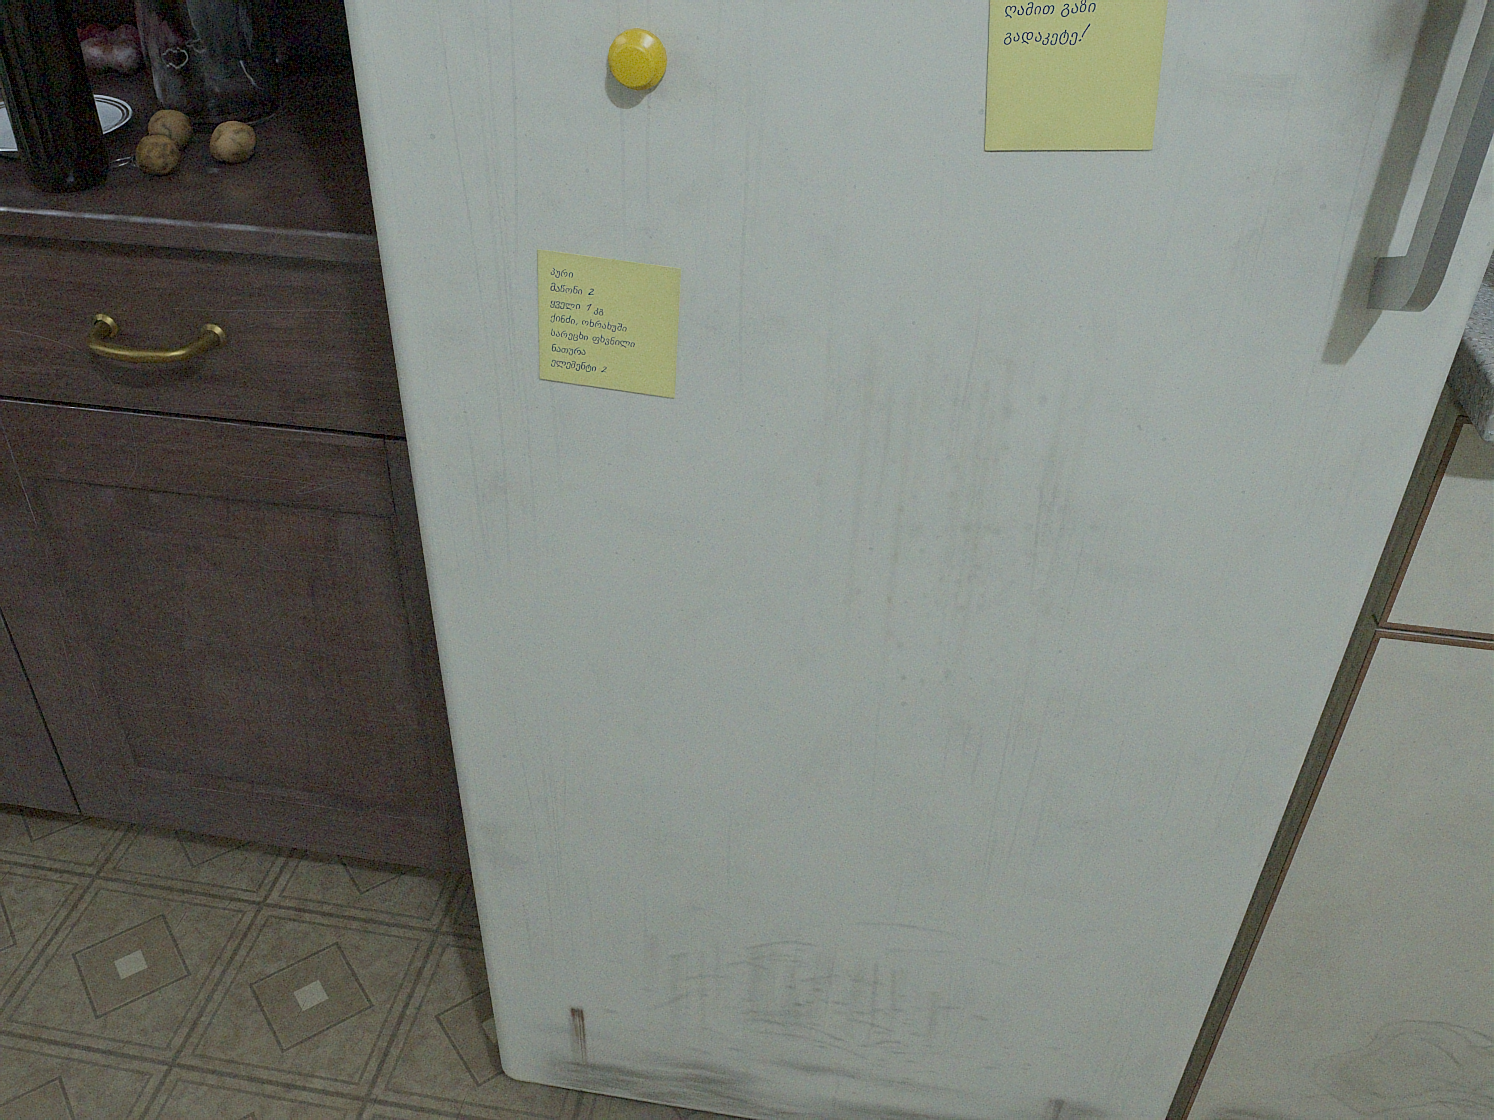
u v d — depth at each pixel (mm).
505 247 684
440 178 667
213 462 1056
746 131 628
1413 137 579
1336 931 932
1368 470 677
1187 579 734
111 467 1077
